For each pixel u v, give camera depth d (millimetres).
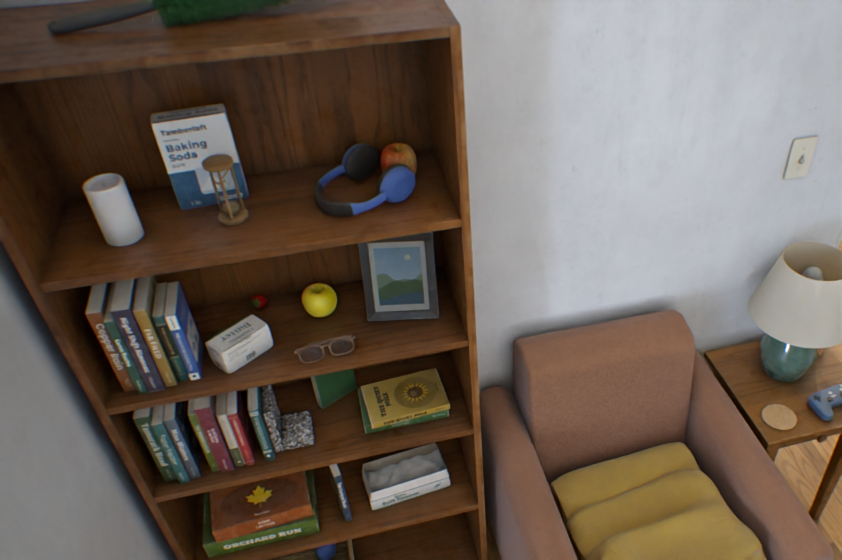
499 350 2170
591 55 1660
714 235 2115
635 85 1738
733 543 1901
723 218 2083
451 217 1465
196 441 1779
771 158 1993
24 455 1239
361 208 1447
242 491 1986
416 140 1643
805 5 1728
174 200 1512
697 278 2207
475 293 2007
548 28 1593
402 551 2374
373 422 1828
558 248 1987
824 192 2127
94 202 1328
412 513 2064
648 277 2149
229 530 1911
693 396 2215
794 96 1884
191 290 1727
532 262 1993
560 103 1714
